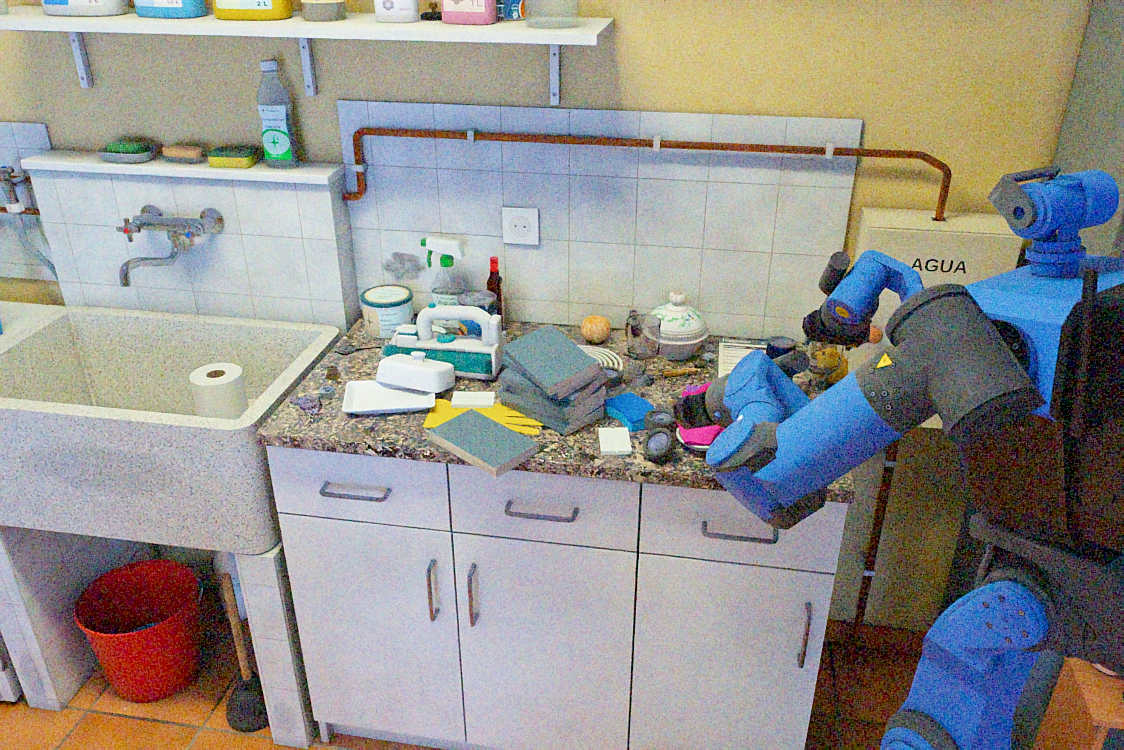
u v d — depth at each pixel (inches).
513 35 66.27
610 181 79.67
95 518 77.17
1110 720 65.65
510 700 79.34
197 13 73.36
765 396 51.08
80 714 90.36
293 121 82.58
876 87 72.83
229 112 83.24
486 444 66.49
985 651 48.81
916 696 55.48
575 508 68.54
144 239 86.33
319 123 82.24
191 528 75.78
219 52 80.82
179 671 91.71
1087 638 44.69
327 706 83.83
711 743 77.52
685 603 71.06
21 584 83.75
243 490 72.89
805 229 78.64
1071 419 39.00
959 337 37.56
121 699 92.04
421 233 85.02
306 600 78.05
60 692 90.24
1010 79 70.91
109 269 88.55
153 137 85.68
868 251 62.56
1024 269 44.71
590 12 73.96
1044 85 70.69
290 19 72.69
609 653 74.83
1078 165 66.89
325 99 81.12
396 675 80.37
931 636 51.71
